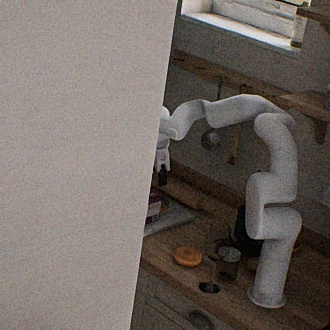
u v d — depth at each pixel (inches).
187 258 102.18
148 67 19.89
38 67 17.39
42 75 17.56
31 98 17.57
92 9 17.89
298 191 113.91
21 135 17.76
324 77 107.39
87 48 18.21
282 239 93.88
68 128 18.70
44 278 20.01
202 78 123.46
